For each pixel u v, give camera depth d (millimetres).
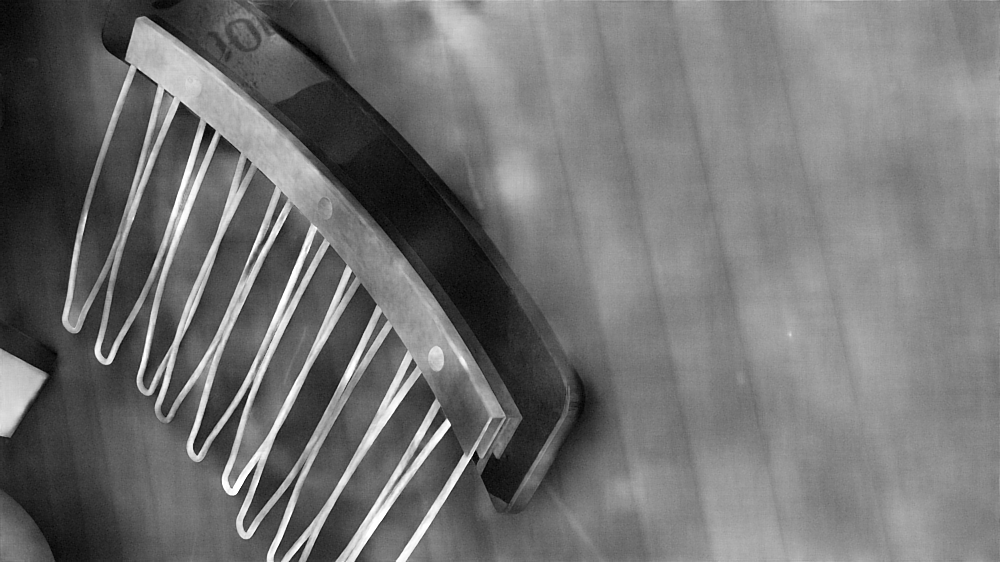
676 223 114
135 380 173
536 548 127
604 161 119
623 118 117
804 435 107
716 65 110
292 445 152
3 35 190
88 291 180
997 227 95
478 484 132
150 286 160
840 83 102
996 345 96
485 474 117
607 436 121
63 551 189
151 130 153
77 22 177
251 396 152
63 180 182
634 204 117
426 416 125
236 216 156
